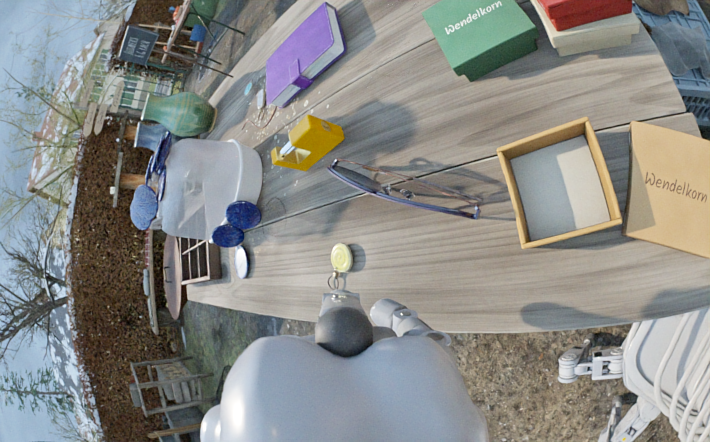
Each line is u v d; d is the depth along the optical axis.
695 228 0.084
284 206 0.387
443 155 0.232
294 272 0.366
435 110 0.237
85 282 2.751
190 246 0.641
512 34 0.152
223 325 2.377
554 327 0.164
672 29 0.169
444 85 0.230
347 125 0.311
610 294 0.137
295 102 0.385
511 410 0.783
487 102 0.203
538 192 0.170
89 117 2.680
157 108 0.512
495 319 0.196
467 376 0.918
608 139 0.138
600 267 0.144
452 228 0.225
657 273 0.112
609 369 0.432
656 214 0.107
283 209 0.388
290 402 0.057
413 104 0.252
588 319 0.147
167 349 3.679
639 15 0.224
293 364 0.067
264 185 0.428
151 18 3.749
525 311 0.180
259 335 1.909
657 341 0.332
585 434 0.572
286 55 0.367
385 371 0.067
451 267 0.224
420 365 0.068
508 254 0.193
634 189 0.118
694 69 0.165
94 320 2.963
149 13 3.515
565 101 0.159
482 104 0.206
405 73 0.259
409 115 0.256
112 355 2.908
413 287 0.248
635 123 0.113
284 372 0.064
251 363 0.067
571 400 0.642
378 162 0.280
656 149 0.104
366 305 0.283
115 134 3.227
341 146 0.316
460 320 0.216
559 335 0.713
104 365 2.746
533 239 0.172
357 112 0.301
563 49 0.146
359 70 0.301
